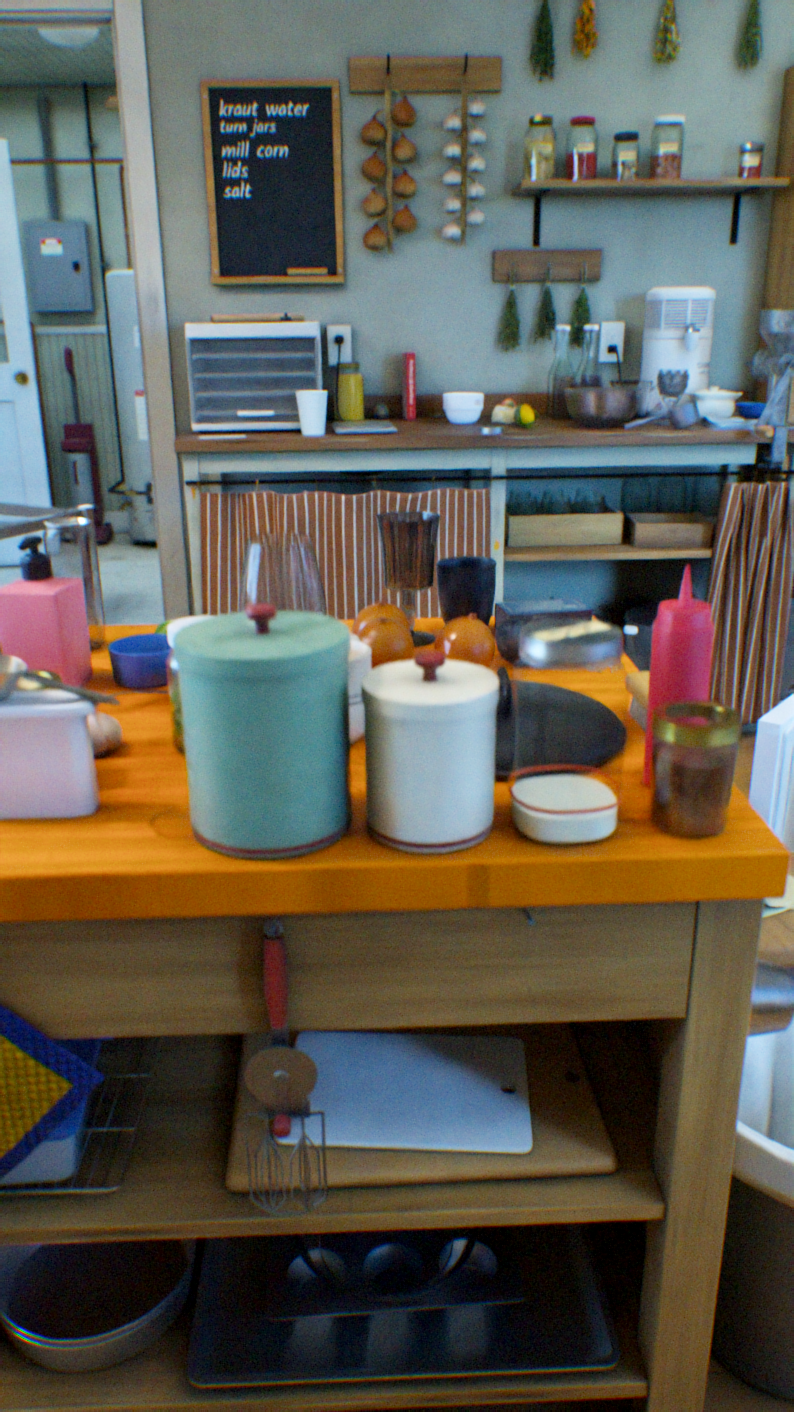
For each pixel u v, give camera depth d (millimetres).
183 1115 1180
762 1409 1233
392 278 3285
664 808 900
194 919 921
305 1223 1044
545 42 3050
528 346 3368
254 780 845
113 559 5769
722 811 897
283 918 924
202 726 846
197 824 892
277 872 862
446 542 2989
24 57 5106
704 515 3574
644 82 3129
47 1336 1185
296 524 2909
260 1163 1085
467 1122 1126
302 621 906
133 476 5926
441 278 3290
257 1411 1129
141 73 3058
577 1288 1247
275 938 910
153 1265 1273
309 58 3075
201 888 864
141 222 3190
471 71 3086
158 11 3021
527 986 958
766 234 3283
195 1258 1297
